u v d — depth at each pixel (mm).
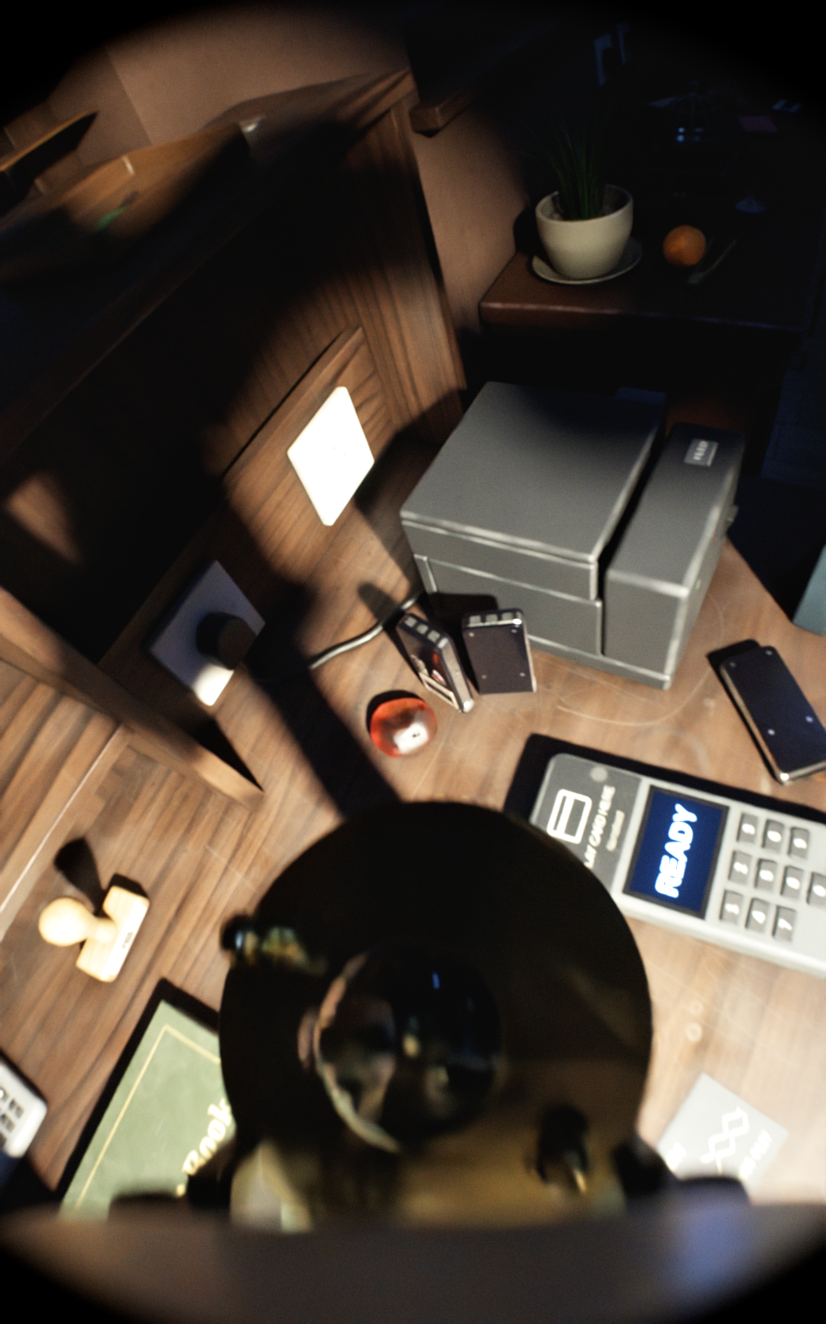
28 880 306
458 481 405
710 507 357
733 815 351
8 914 300
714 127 774
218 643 450
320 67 467
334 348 526
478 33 685
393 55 533
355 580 559
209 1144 336
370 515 596
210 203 280
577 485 378
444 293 482
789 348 667
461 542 397
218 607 472
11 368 238
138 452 438
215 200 280
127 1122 352
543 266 808
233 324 475
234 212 283
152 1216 62
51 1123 381
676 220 819
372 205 429
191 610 449
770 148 893
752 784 385
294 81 451
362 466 583
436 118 577
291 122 330
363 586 552
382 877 130
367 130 380
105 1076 391
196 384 463
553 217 765
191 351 450
